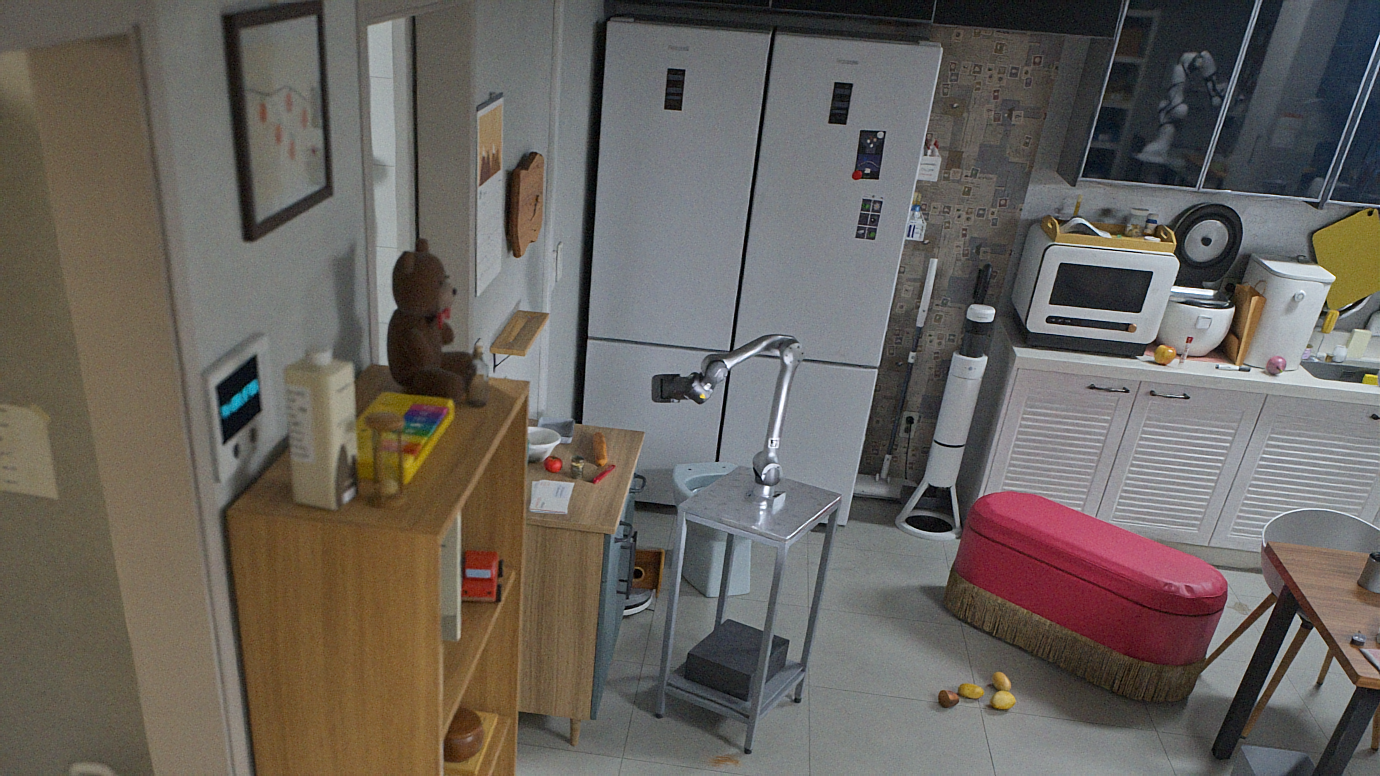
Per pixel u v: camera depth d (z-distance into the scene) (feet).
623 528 12.542
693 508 11.790
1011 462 16.893
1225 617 16.078
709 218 15.405
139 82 4.368
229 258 5.342
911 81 14.212
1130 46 14.608
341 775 6.343
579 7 13.326
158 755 6.144
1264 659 12.494
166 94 4.598
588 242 16.553
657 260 15.792
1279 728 13.862
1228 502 16.723
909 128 14.487
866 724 13.427
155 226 4.636
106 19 4.051
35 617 6.929
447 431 6.554
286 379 5.327
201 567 5.471
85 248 4.728
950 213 16.956
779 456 17.010
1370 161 14.869
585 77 14.388
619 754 12.679
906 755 12.971
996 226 16.956
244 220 5.400
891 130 14.529
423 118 9.225
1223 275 16.565
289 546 5.615
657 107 14.790
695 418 16.895
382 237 13.170
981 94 16.094
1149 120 15.006
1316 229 16.345
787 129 14.700
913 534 17.640
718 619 13.770
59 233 4.711
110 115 4.433
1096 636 14.124
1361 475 16.243
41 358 6.020
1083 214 16.694
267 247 5.739
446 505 5.760
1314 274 15.545
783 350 11.111
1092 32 14.395
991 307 16.154
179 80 4.683
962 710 13.784
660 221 15.518
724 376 11.139
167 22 4.532
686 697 12.910
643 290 16.033
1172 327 16.204
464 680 6.821
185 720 5.987
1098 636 14.105
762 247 15.499
